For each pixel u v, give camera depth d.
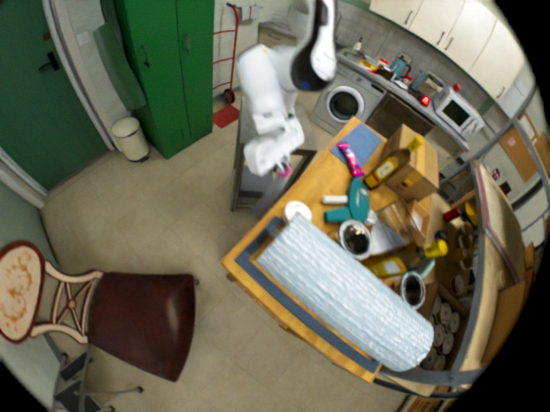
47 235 1.148
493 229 0.326
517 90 0.625
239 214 1.528
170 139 1.562
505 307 0.170
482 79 0.880
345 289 0.324
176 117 1.446
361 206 0.633
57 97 1.027
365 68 1.522
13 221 0.760
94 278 0.690
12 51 0.540
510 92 0.720
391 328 0.282
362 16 1.559
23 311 0.329
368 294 0.318
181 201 1.519
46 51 0.759
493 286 0.251
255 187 1.399
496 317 0.185
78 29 0.775
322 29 0.300
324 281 0.335
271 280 0.499
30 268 0.410
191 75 1.277
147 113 1.303
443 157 1.403
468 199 1.344
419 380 0.225
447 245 0.668
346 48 1.816
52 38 0.737
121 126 1.384
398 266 0.390
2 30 0.370
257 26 1.929
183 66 1.172
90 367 0.730
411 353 0.251
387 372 0.339
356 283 0.329
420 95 1.358
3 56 0.497
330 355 0.394
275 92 0.390
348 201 0.644
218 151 1.868
